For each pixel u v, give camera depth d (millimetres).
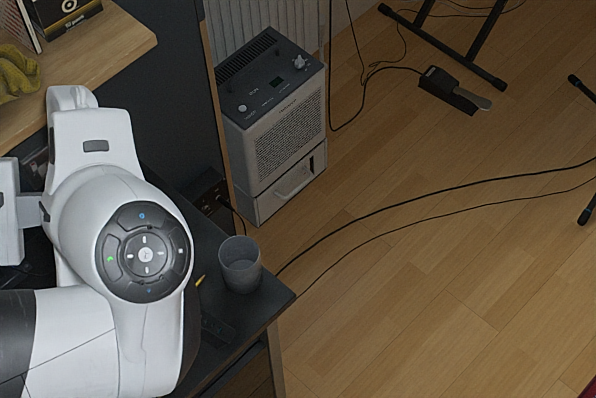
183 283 640
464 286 2544
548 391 2371
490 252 2601
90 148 737
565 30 3058
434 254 2602
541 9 3114
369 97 2921
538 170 2751
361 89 2940
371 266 2585
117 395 679
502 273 2563
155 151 2019
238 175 2462
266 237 2646
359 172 2763
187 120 2040
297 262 2598
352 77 2969
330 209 2693
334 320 2496
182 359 688
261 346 1793
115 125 749
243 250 1712
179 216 642
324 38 3026
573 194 2701
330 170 2770
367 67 2990
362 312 2508
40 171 1692
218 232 1782
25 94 1282
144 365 670
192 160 2159
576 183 2722
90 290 682
